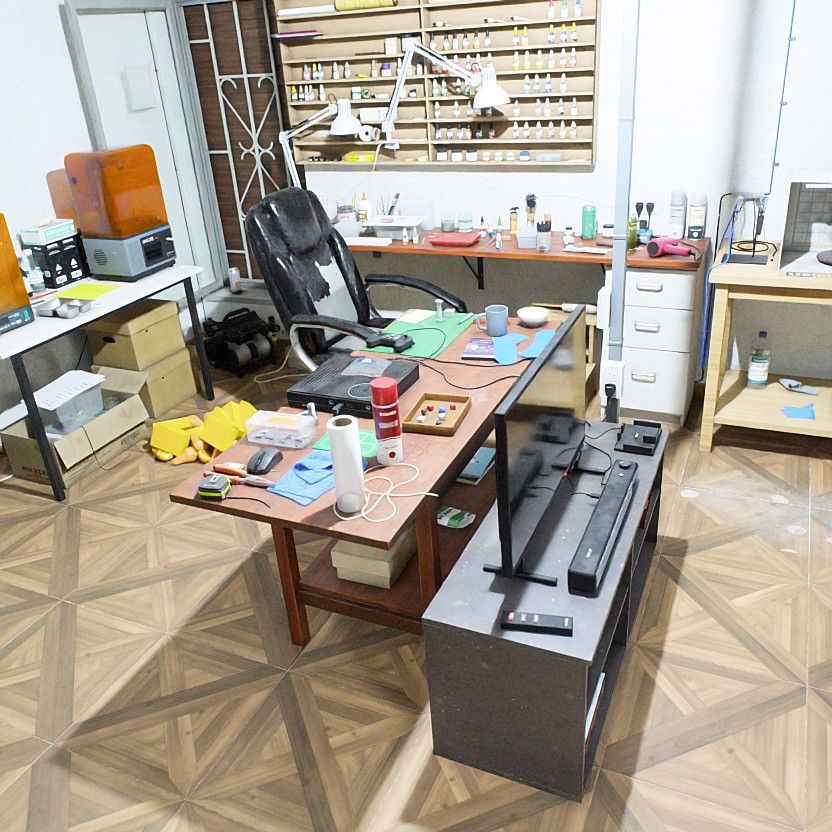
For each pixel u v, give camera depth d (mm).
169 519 3194
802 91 3146
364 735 2146
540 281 3963
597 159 3592
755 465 3257
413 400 2332
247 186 4717
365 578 2348
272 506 1857
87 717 2273
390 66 3806
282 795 1994
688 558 2738
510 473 1724
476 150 3764
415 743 2113
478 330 2824
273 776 2047
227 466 2010
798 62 3110
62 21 3796
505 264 4003
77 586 2835
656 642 2386
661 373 3497
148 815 1969
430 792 1973
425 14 3588
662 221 3589
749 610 2483
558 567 1956
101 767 2111
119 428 3667
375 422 1957
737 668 2272
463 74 3603
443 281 4195
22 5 3594
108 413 3626
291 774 2049
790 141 3239
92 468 3588
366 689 2296
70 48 3857
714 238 3526
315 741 2139
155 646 2523
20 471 3555
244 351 4477
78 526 3194
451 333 2806
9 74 3579
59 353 4030
